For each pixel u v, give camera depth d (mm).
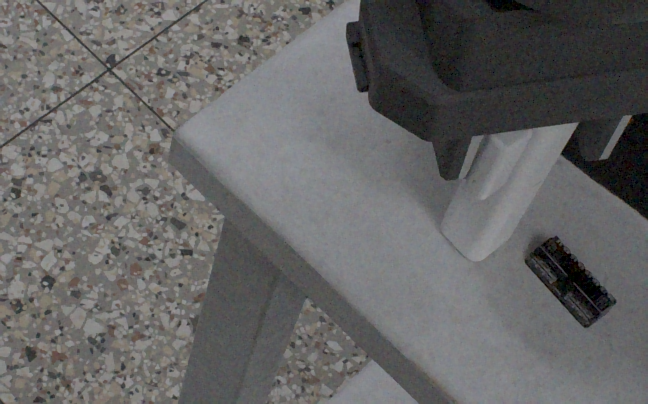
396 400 1136
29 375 1347
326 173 607
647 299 605
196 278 1421
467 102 456
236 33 1562
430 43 457
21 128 1466
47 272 1398
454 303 589
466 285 594
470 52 437
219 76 1533
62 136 1469
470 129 471
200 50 1545
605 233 616
